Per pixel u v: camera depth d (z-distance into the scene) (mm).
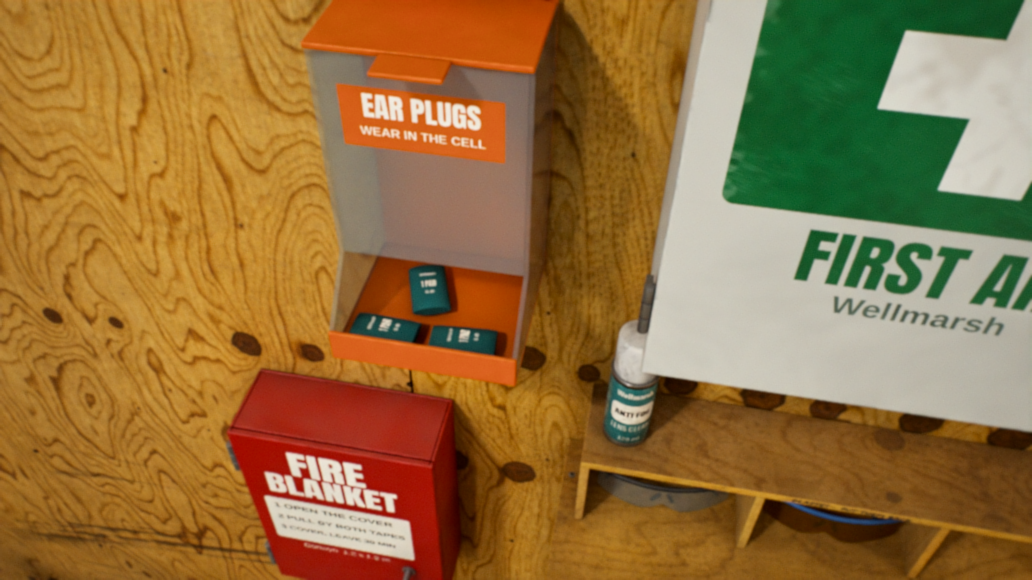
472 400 981
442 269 775
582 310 844
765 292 595
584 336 870
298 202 814
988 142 484
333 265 867
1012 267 540
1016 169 492
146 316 987
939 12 439
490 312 753
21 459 1303
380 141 611
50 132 812
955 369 612
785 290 590
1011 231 522
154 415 1138
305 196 807
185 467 1222
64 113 792
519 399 963
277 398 981
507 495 1111
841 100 483
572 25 634
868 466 844
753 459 848
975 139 484
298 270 882
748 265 581
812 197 532
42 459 1290
